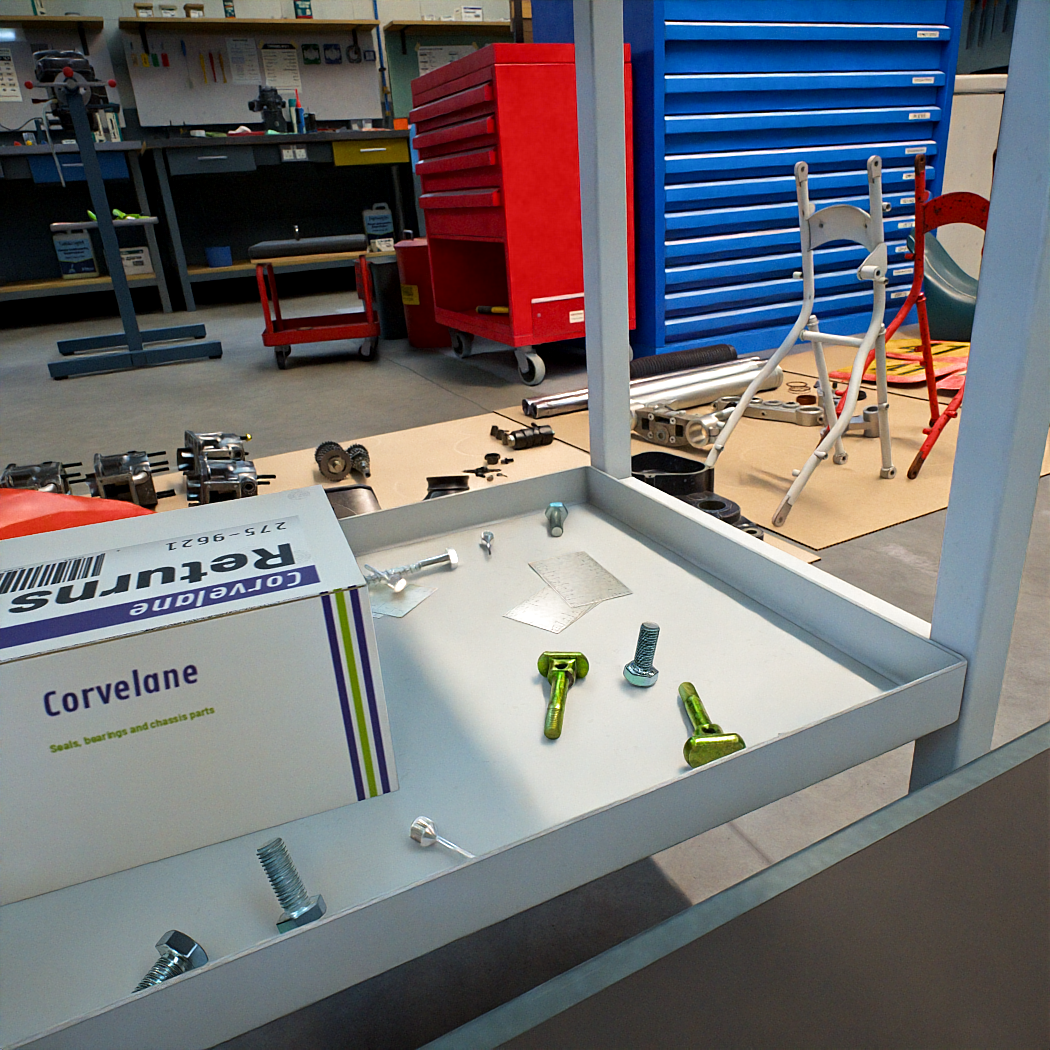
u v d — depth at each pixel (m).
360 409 2.260
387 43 5.319
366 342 2.881
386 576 0.649
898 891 0.285
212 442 1.643
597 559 0.680
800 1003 0.249
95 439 2.148
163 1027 0.296
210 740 0.384
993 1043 0.234
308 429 2.097
